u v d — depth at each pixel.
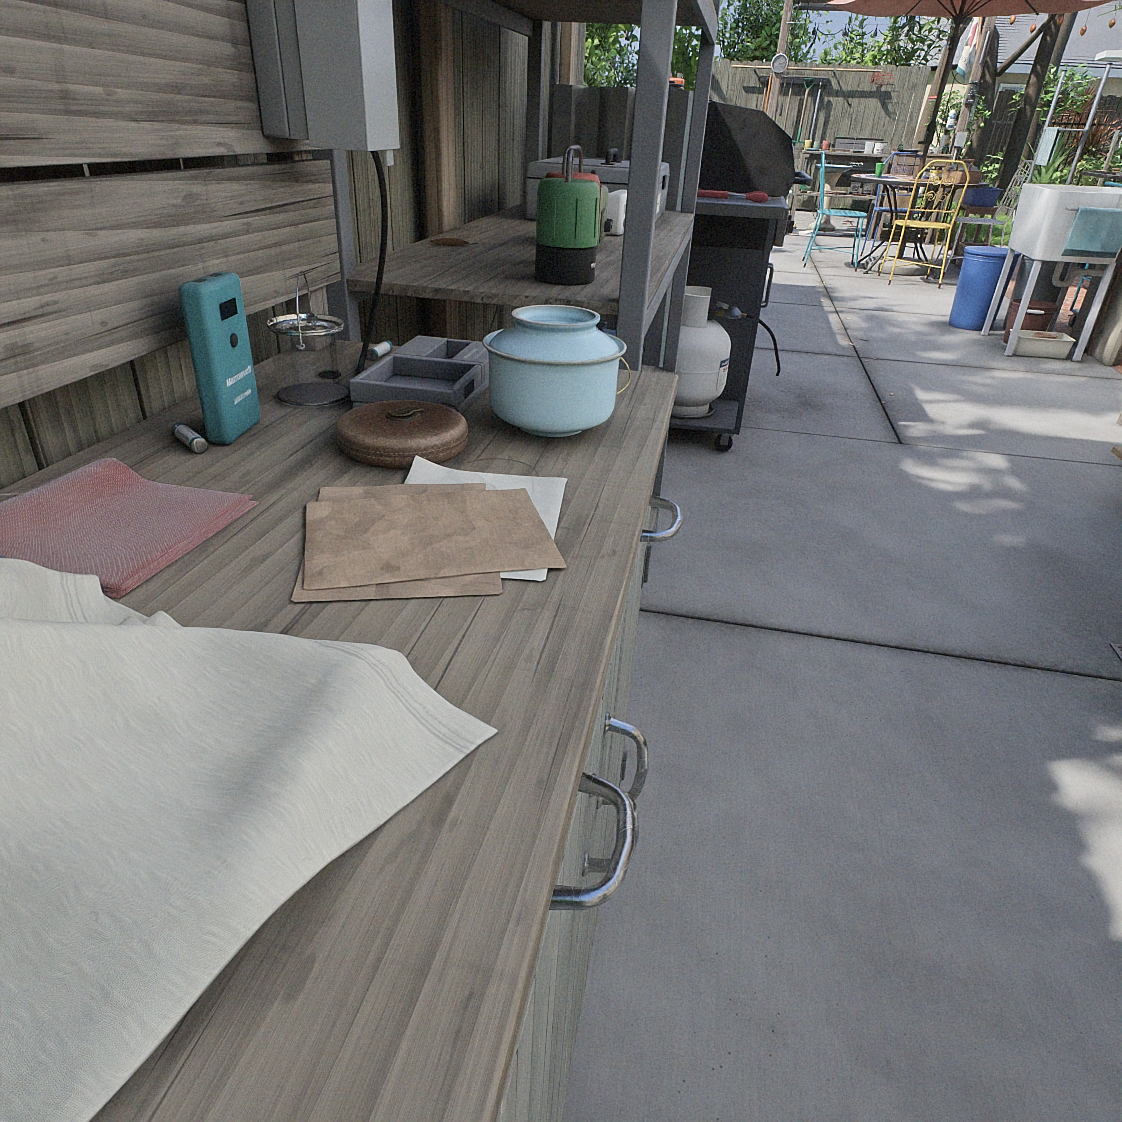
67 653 0.361
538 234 1.097
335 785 0.346
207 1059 0.267
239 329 0.721
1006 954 1.273
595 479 0.701
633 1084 1.075
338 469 0.694
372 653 0.414
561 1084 0.855
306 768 0.339
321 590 0.518
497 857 0.342
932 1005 1.193
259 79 0.782
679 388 3.056
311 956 0.300
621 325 1.031
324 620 0.491
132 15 0.624
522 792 0.375
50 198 0.571
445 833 0.352
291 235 0.884
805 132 11.307
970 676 1.912
